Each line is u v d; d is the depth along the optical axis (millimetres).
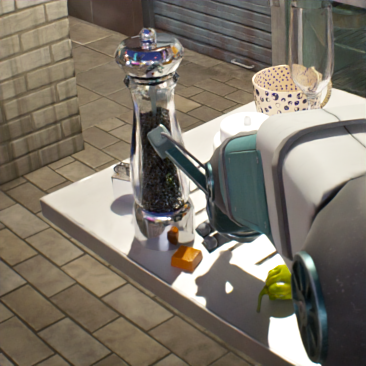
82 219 941
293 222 341
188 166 703
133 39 821
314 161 331
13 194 2647
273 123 391
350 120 365
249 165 454
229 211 558
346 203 273
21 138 2718
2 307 2078
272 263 844
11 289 2155
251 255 860
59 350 1913
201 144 1111
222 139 982
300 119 383
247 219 483
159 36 826
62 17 2719
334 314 253
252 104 1227
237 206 519
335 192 304
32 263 2270
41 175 2764
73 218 944
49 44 2708
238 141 517
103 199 983
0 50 2571
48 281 2186
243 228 675
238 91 3375
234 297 792
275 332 738
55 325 2003
